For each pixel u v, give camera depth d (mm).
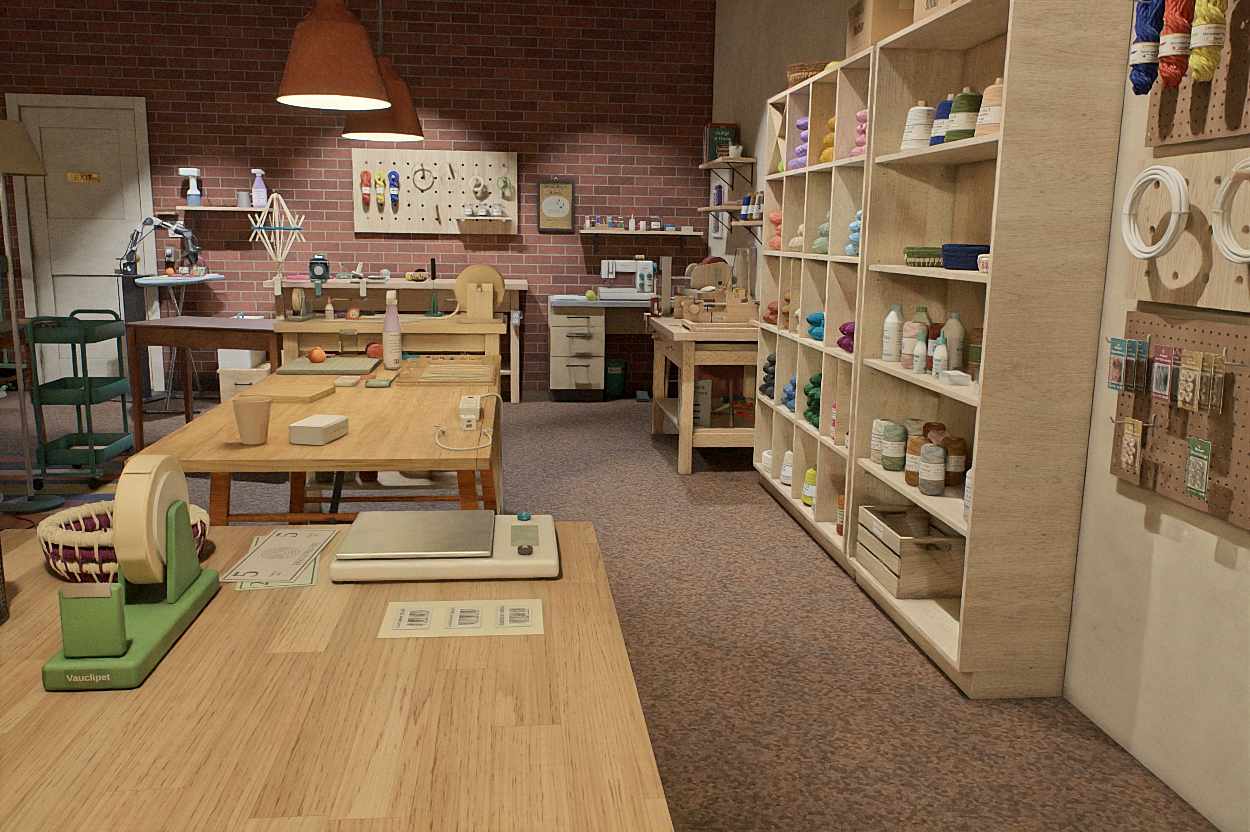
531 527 979
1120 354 2300
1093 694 2583
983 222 3159
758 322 5166
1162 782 2302
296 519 2567
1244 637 2046
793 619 3243
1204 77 2020
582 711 648
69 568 853
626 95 7471
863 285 3407
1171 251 2214
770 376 4778
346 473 4101
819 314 4081
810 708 2635
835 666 2894
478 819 528
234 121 7227
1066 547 2647
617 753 597
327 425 2292
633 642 3041
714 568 3725
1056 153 2452
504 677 696
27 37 6991
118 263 7326
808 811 2163
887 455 3315
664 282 5956
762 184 6030
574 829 520
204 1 7064
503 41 7314
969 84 3254
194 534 897
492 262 7594
